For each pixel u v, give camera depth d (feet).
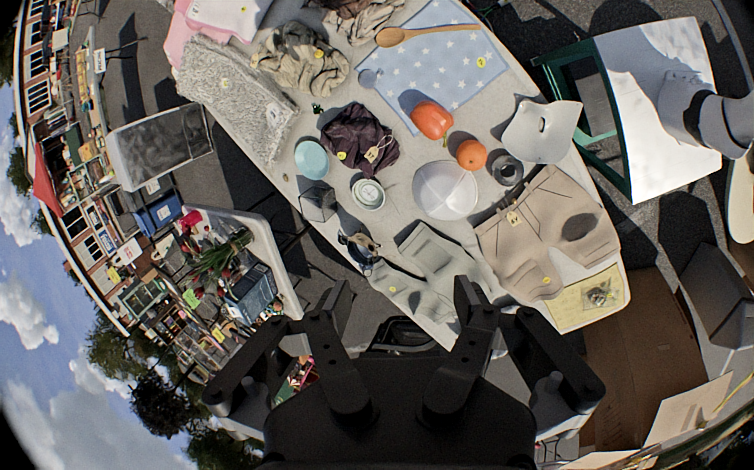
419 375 0.240
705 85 0.498
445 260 2.197
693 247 2.743
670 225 2.919
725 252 2.158
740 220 0.857
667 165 1.102
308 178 2.371
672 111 0.814
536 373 0.246
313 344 0.274
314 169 2.274
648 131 1.083
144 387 60.989
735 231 0.952
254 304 3.259
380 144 1.813
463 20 1.235
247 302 3.092
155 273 8.046
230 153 5.924
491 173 1.758
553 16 2.292
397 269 2.617
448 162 1.821
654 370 1.927
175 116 4.580
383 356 0.279
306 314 0.366
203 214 3.546
